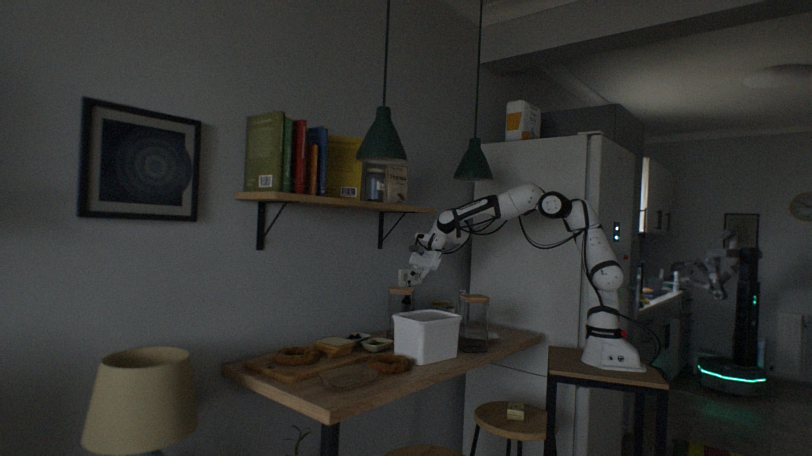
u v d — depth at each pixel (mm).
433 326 1588
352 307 1918
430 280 2329
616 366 1690
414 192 2205
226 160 1469
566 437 2151
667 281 4742
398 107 2093
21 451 1099
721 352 4996
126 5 1235
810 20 2503
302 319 1722
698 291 5146
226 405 1500
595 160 2103
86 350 1194
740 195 4929
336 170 1683
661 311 3747
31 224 1098
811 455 3077
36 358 1114
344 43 1831
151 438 1045
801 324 4511
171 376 1092
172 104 1335
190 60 1370
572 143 2173
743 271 4245
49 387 1136
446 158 2397
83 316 1186
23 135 1080
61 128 1135
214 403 1468
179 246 1366
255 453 1589
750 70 3266
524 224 2315
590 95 3923
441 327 1619
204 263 1426
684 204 5257
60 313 1148
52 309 1135
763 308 4779
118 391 1038
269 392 1307
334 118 1806
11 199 1068
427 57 2243
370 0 1932
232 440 1521
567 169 2184
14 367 1083
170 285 1350
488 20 2553
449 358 1662
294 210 1677
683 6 1967
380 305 2050
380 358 1550
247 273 1540
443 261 2411
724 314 4989
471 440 2472
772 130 4757
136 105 1263
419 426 2304
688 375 4774
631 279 2994
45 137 1112
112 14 1210
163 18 1308
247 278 1541
